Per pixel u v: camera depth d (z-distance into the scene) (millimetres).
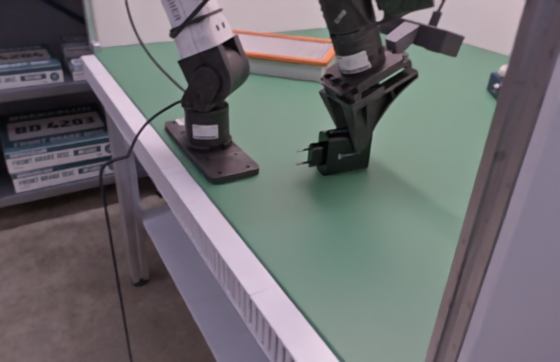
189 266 1189
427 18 1421
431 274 469
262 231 521
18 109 1881
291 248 497
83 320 1334
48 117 1825
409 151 709
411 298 439
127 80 943
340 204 575
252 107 841
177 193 589
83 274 1498
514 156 203
